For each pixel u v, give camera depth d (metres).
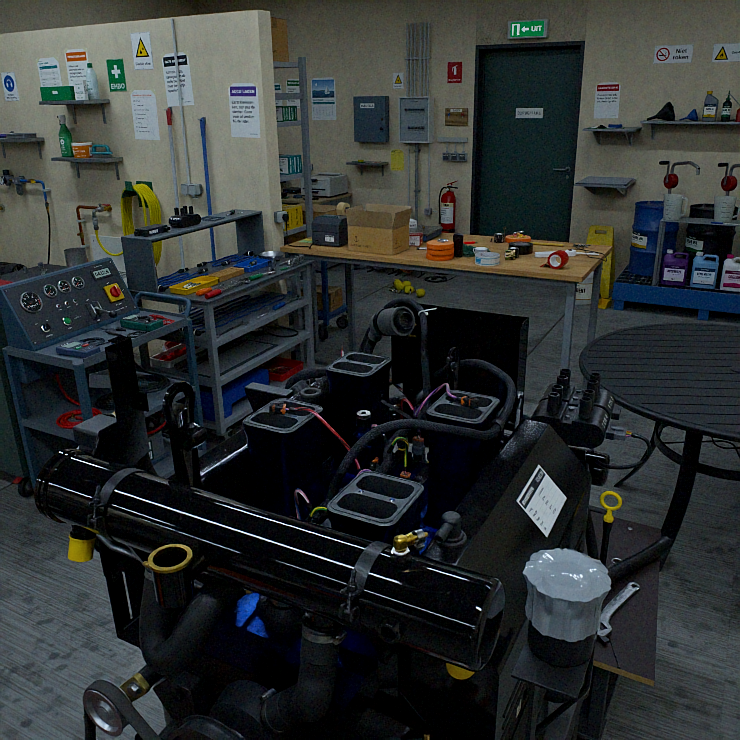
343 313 5.595
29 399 3.099
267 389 1.507
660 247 5.880
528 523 1.106
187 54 4.126
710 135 5.863
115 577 1.284
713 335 3.165
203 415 3.757
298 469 1.215
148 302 4.963
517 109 6.673
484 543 1.009
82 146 4.605
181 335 3.593
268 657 1.052
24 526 3.129
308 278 4.147
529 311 5.990
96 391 3.343
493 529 1.041
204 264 4.062
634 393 2.586
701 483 3.359
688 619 2.503
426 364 1.481
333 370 1.421
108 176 4.745
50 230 5.120
